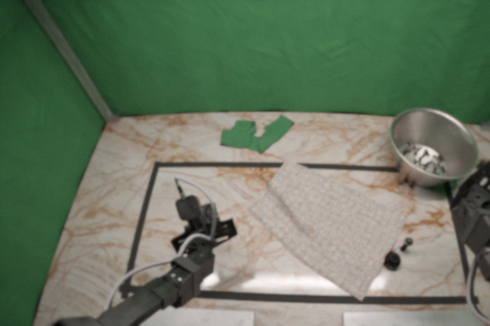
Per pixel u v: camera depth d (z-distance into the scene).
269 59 0.895
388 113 1.088
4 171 0.640
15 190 0.676
